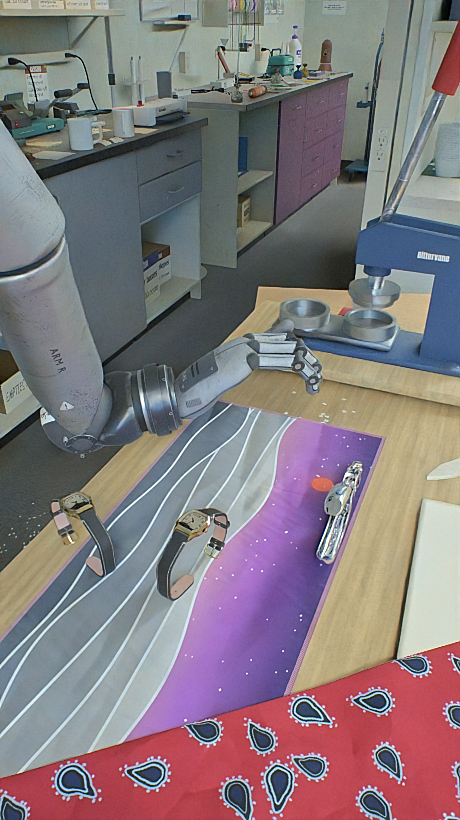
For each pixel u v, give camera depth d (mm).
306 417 775
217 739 428
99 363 517
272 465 690
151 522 612
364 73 5760
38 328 437
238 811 390
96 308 2485
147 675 471
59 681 466
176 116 2766
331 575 556
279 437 735
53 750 423
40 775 407
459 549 575
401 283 2021
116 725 438
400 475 679
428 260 776
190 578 548
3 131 358
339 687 460
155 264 3078
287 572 558
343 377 829
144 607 525
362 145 6067
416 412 786
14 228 371
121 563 566
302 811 392
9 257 380
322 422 765
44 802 394
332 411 787
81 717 443
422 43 1682
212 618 516
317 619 516
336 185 5713
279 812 391
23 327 434
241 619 515
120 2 3218
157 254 3078
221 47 3903
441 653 479
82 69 3058
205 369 554
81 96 3095
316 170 4947
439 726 431
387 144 1841
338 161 5518
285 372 871
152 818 387
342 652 491
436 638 493
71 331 458
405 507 635
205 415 774
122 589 541
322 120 4804
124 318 2700
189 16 3746
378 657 487
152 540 591
